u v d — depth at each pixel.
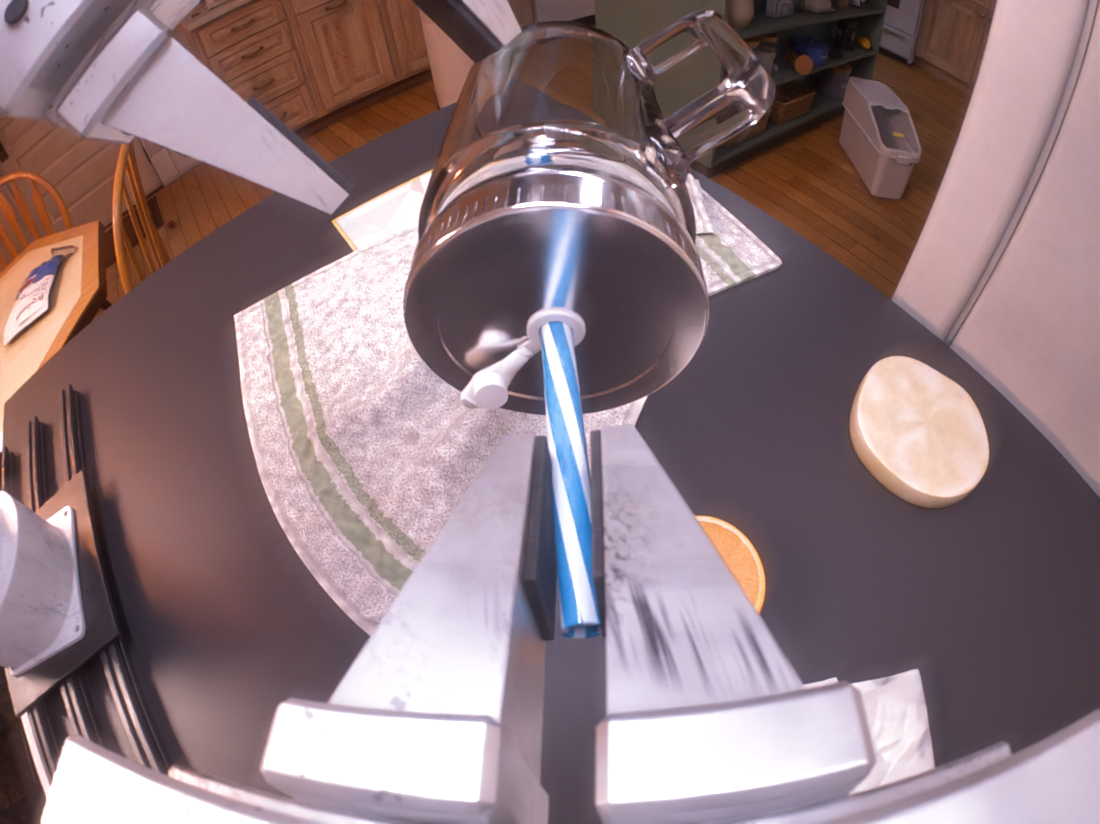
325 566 0.354
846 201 1.935
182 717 0.296
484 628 0.068
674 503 0.082
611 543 0.078
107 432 0.442
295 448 0.407
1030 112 0.259
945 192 0.375
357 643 0.329
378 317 0.476
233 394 0.451
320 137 2.531
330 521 0.372
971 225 0.369
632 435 0.098
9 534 0.269
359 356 0.454
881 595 0.316
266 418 0.428
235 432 0.428
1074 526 0.312
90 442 0.437
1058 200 0.279
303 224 0.580
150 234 0.977
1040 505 0.329
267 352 0.468
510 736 0.060
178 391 0.460
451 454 0.376
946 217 0.388
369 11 2.191
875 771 0.240
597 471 0.093
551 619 0.088
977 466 0.334
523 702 0.069
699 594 0.068
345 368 0.449
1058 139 0.252
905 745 0.244
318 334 0.474
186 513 0.388
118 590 0.351
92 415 0.456
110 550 0.371
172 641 0.328
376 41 2.340
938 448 0.345
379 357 0.452
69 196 2.134
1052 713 0.238
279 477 0.396
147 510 0.391
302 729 0.053
